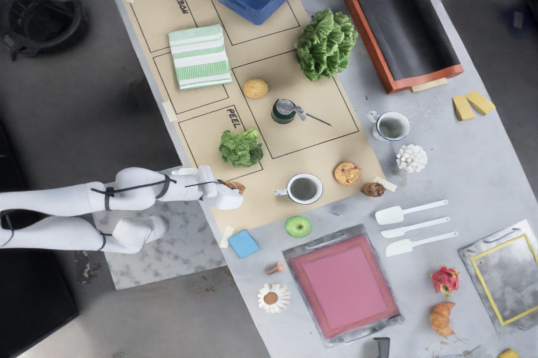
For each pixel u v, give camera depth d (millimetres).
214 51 1165
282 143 1169
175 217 1323
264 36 1188
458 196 1190
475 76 1219
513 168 1206
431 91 1207
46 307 1650
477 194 1194
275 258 1148
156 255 1311
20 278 1569
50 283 1761
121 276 1299
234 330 2002
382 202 1175
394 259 1166
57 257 1975
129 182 742
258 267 1143
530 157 2152
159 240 1315
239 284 1137
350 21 1113
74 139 2020
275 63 1184
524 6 2214
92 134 2027
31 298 1579
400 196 1180
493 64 2176
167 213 1322
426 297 1164
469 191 1193
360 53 1202
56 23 2043
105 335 1963
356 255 1153
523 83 2180
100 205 722
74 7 1980
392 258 1166
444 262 1174
